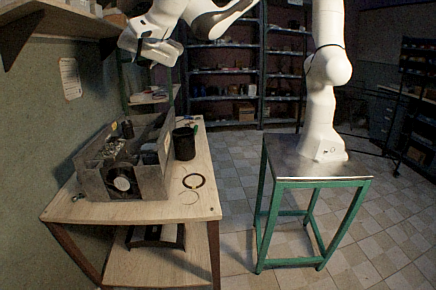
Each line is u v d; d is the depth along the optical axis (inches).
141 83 74.85
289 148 29.69
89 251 27.78
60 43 22.72
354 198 24.04
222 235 44.61
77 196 21.33
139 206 20.65
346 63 17.95
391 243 34.35
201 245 35.36
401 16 64.70
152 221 18.98
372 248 34.72
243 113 103.63
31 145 18.05
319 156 25.96
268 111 107.28
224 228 46.66
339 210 48.36
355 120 119.23
